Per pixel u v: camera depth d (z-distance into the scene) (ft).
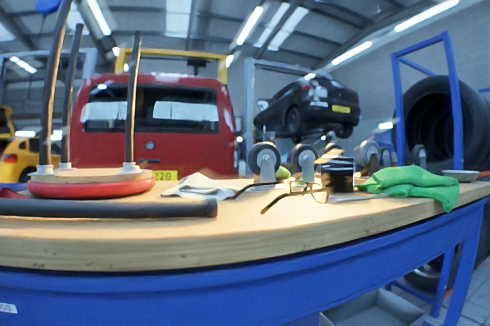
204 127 15.747
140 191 1.522
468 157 3.089
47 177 1.097
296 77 36.398
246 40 29.202
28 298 0.600
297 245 0.902
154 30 24.896
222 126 7.466
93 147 5.972
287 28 26.270
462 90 3.131
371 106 25.235
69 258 0.602
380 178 1.456
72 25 20.471
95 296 0.713
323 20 24.534
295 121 17.601
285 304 1.012
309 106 15.819
